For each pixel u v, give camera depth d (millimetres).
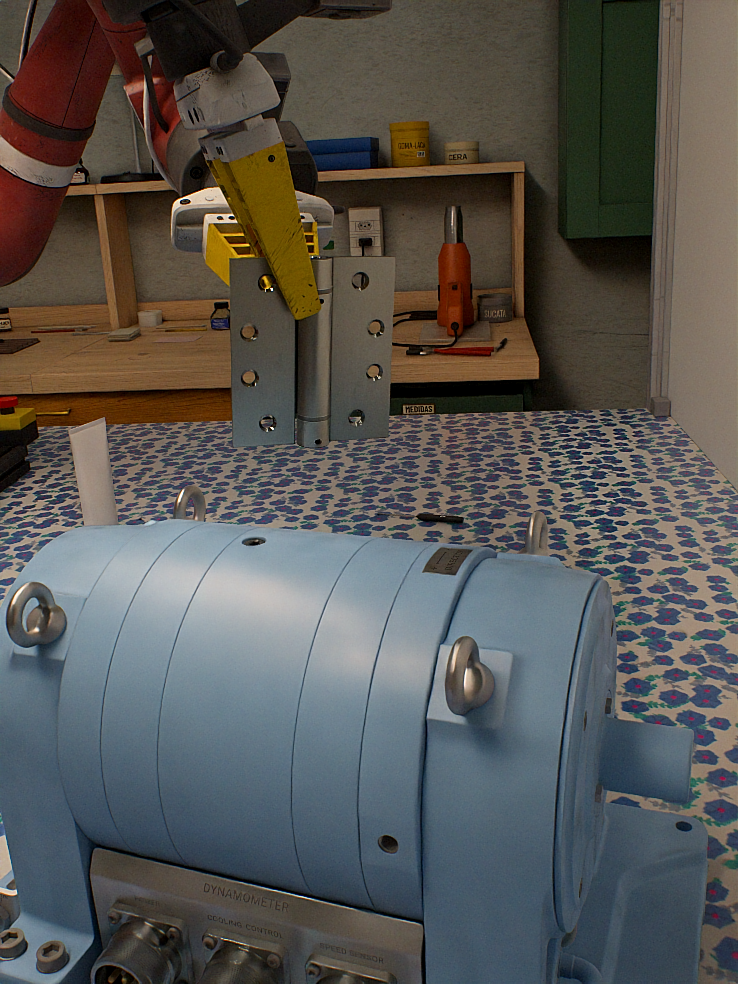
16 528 1252
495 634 418
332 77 2319
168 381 1900
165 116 744
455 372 1837
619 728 453
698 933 530
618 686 807
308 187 749
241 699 431
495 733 392
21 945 496
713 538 1101
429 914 418
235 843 442
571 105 2083
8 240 1205
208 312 2511
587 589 439
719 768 692
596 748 433
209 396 1922
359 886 427
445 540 1138
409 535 1159
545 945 417
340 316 585
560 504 1234
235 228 657
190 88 492
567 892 414
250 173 507
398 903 426
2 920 522
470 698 392
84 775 461
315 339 574
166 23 487
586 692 409
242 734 427
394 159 2251
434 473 1383
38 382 1927
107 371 1912
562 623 418
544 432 1558
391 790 403
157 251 2494
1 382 1935
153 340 2243
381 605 436
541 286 2426
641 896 559
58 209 1249
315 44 2299
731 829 629
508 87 2287
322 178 2221
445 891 411
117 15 483
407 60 2290
